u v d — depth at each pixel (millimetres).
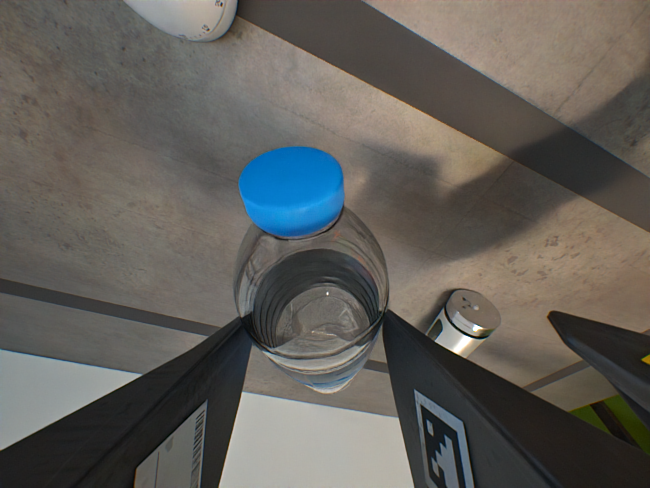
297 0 151
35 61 173
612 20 154
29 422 398
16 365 443
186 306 354
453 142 203
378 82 178
